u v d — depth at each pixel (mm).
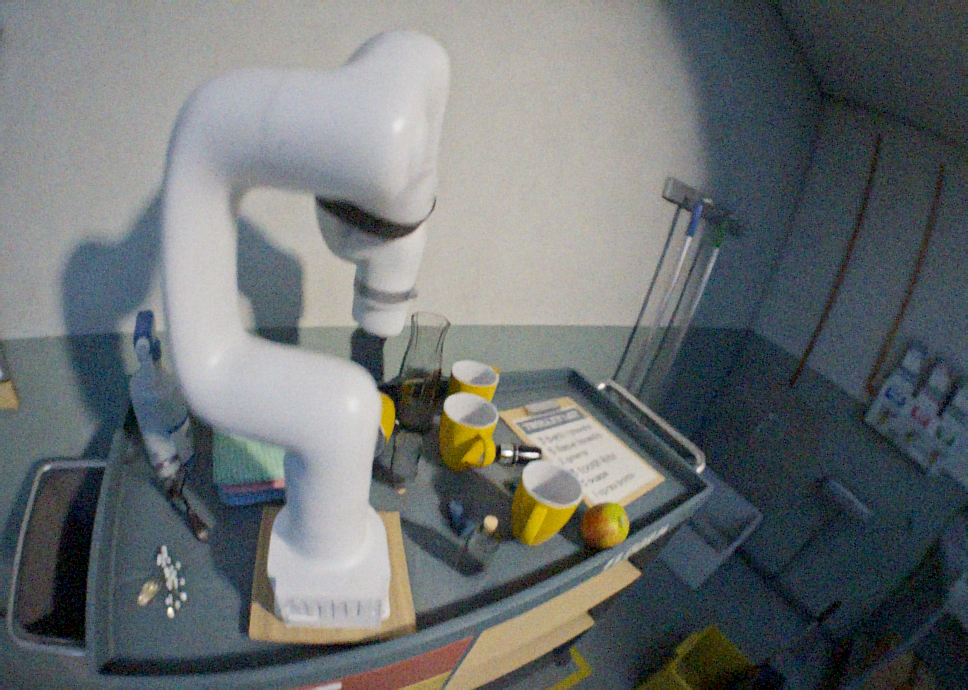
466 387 690
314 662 277
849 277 1297
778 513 1600
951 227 791
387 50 195
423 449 665
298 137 175
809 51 945
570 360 1106
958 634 449
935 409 865
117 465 383
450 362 888
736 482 1829
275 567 311
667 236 1063
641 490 685
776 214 1406
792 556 1488
